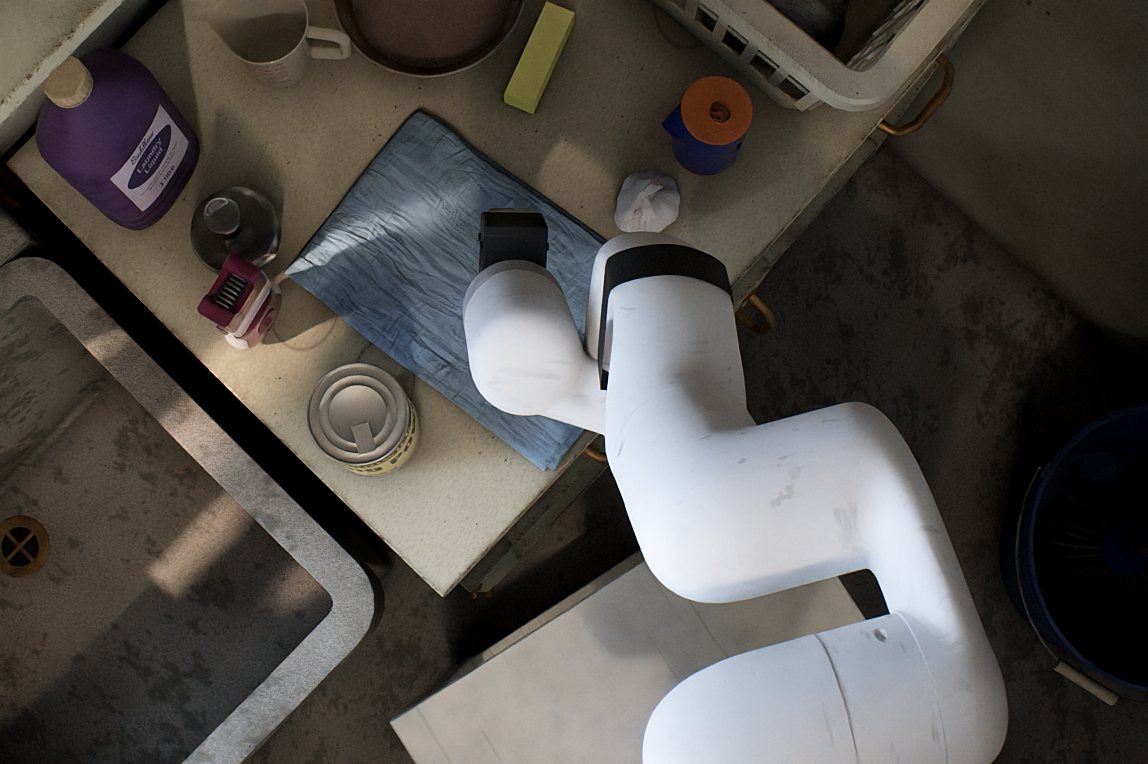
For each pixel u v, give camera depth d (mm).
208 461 1336
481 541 1273
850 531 713
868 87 1070
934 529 693
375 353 1323
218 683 1596
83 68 1124
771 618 1219
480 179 1338
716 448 742
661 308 890
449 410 1304
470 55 1374
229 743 1272
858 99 1068
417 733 1226
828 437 727
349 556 1303
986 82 1817
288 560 1622
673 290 899
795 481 717
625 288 912
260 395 1324
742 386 877
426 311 1319
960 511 2071
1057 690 1994
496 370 976
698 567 722
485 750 1217
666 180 1297
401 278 1325
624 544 2111
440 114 1370
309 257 1339
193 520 1643
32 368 1522
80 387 1655
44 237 1537
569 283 1308
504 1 1384
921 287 2156
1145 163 1656
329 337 1330
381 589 1571
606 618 1233
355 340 1327
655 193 1287
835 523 712
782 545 715
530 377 976
